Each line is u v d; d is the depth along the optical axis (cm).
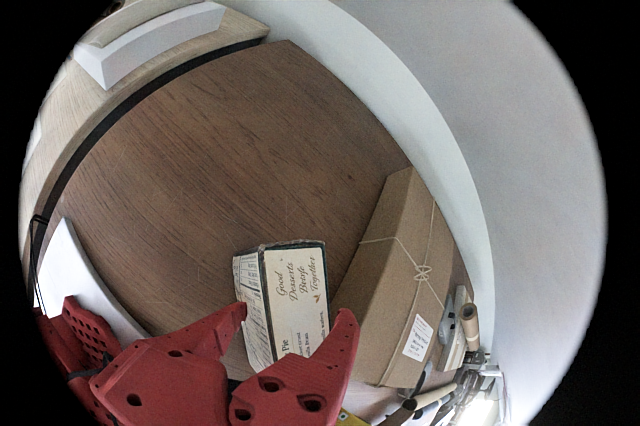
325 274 9.1
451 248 30.4
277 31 25.5
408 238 20.4
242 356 13.1
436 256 24.9
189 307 11.9
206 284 13.1
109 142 8.9
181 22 9.3
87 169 7.2
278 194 18.5
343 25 21.0
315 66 27.1
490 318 84.2
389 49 22.0
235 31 18.8
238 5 19.4
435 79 19.5
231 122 16.8
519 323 29.5
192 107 14.5
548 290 11.4
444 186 40.1
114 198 9.4
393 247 18.3
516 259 25.8
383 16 13.9
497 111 11.9
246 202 16.5
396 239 18.7
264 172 18.0
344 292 18.9
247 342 11.4
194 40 14.5
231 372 12.0
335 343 6.2
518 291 28.3
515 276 28.8
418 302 19.9
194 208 13.7
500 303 53.7
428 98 26.3
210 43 16.5
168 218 12.3
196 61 18.3
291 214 18.8
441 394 28.8
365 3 12.9
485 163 23.3
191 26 11.6
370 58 25.3
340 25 21.2
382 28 17.2
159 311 10.3
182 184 13.4
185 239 12.9
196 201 13.9
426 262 22.5
